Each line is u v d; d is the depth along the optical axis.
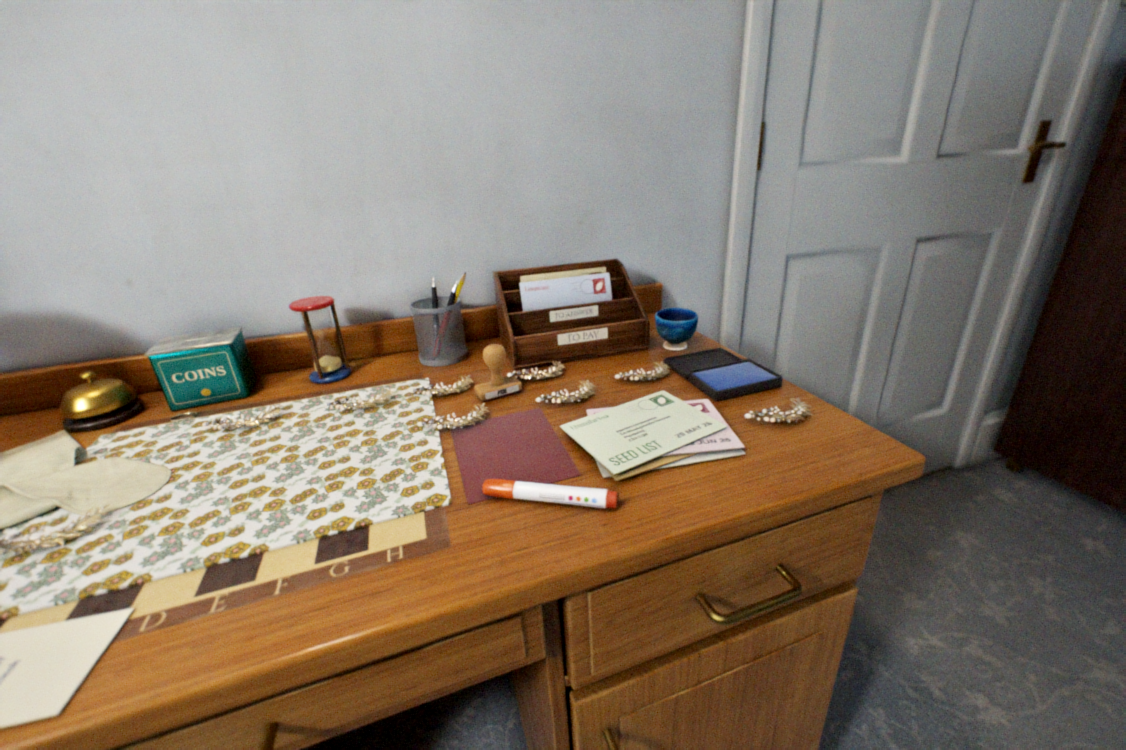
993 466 1.665
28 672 0.330
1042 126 1.229
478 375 0.756
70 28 0.597
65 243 0.667
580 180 0.879
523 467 0.525
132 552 0.430
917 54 1.044
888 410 1.444
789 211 1.062
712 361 0.759
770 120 0.968
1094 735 0.913
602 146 0.871
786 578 0.503
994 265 1.366
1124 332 1.302
